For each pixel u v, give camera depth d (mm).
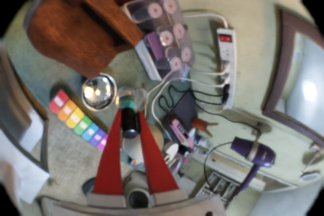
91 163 1128
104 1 63
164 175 94
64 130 809
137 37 108
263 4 103
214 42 318
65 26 68
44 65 125
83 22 82
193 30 328
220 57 318
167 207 70
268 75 255
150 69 303
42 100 143
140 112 153
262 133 436
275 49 177
